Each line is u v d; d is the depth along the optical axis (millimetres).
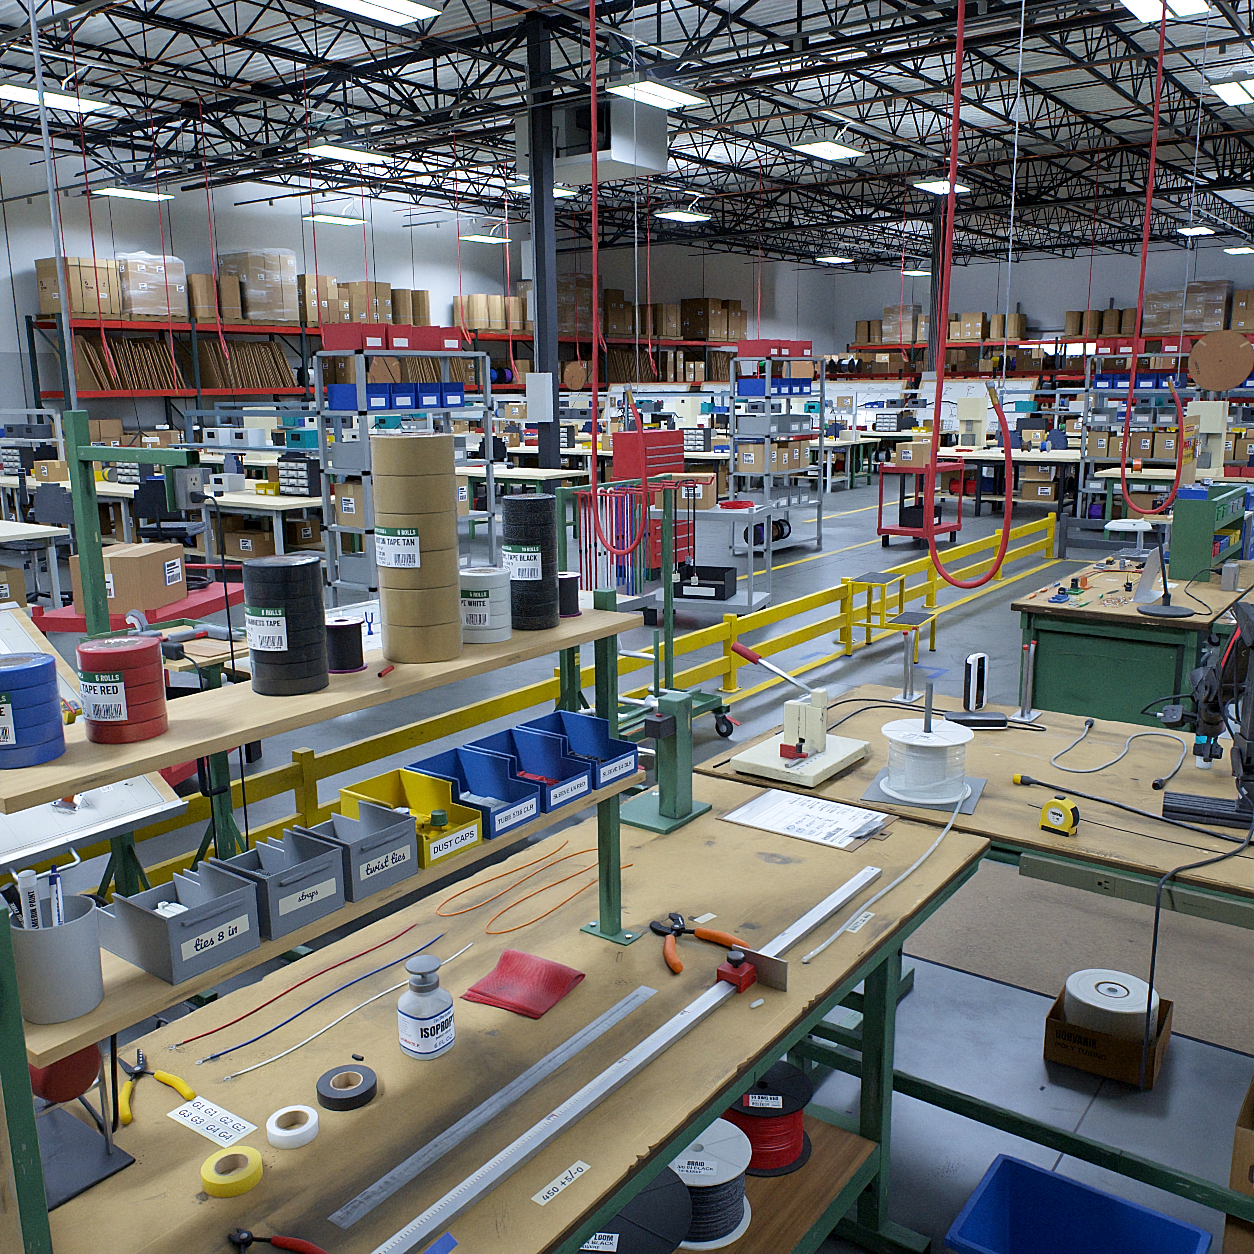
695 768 2797
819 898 2084
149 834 3841
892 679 7005
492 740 1782
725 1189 2075
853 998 2353
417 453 1443
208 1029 1686
